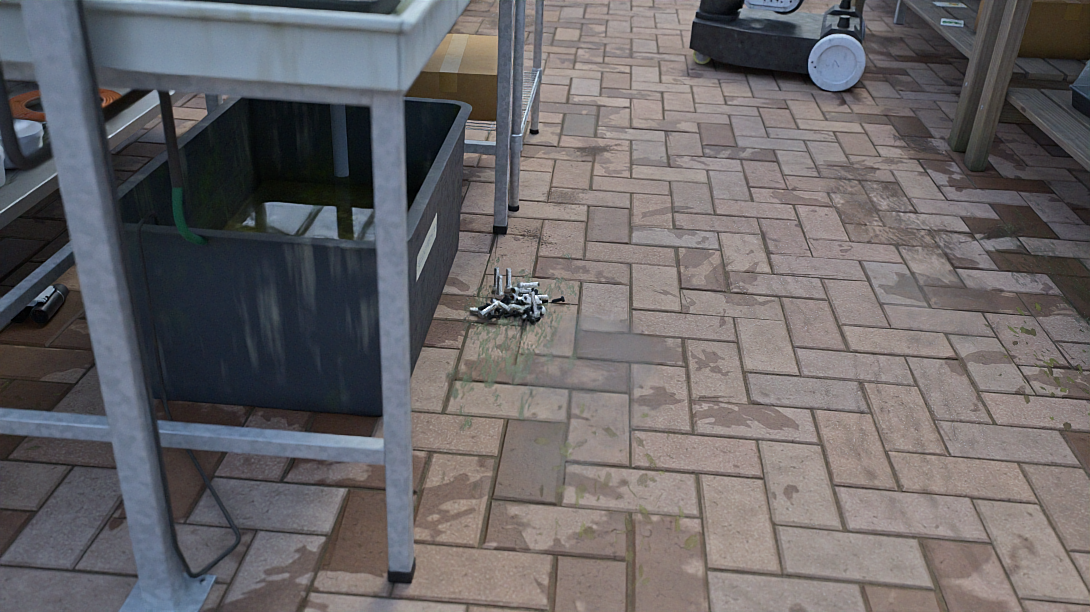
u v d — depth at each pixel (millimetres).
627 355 1936
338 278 1571
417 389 1799
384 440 1259
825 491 1596
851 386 1876
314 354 1652
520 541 1459
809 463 1659
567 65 3800
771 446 1696
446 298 2108
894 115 3423
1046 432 1775
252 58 1010
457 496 1542
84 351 1858
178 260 1577
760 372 1910
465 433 1686
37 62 959
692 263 2314
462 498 1538
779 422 1760
